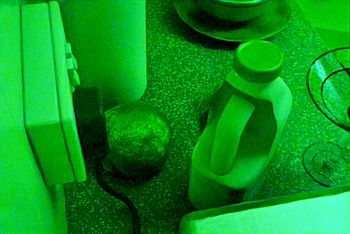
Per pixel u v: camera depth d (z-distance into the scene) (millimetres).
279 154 561
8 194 222
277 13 735
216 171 430
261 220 386
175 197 516
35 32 367
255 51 365
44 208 336
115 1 465
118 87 565
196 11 735
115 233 484
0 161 216
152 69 652
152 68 654
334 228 384
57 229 394
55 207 406
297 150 567
